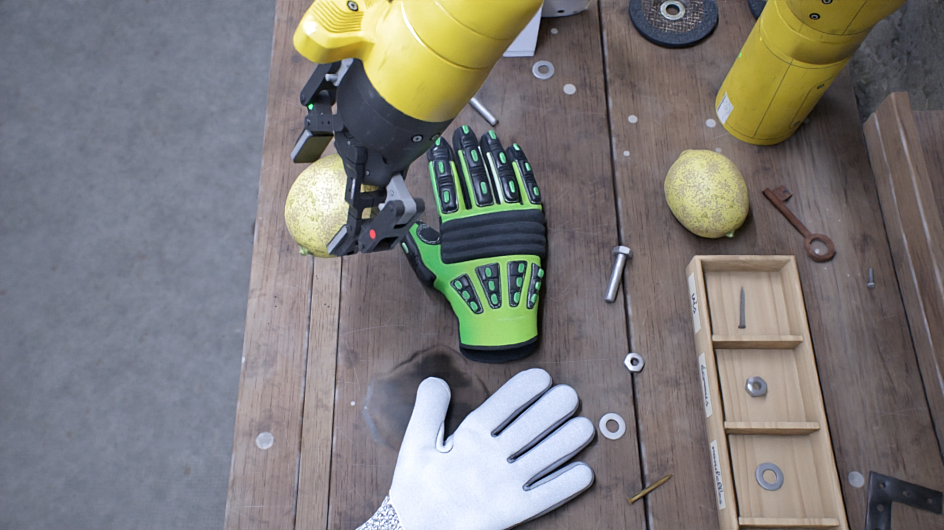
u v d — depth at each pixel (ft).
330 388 2.557
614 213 2.824
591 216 2.815
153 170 6.088
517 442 2.426
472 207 2.725
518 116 2.966
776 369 2.599
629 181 2.872
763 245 2.788
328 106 2.074
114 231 5.888
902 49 2.828
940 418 1.806
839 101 3.022
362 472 2.459
